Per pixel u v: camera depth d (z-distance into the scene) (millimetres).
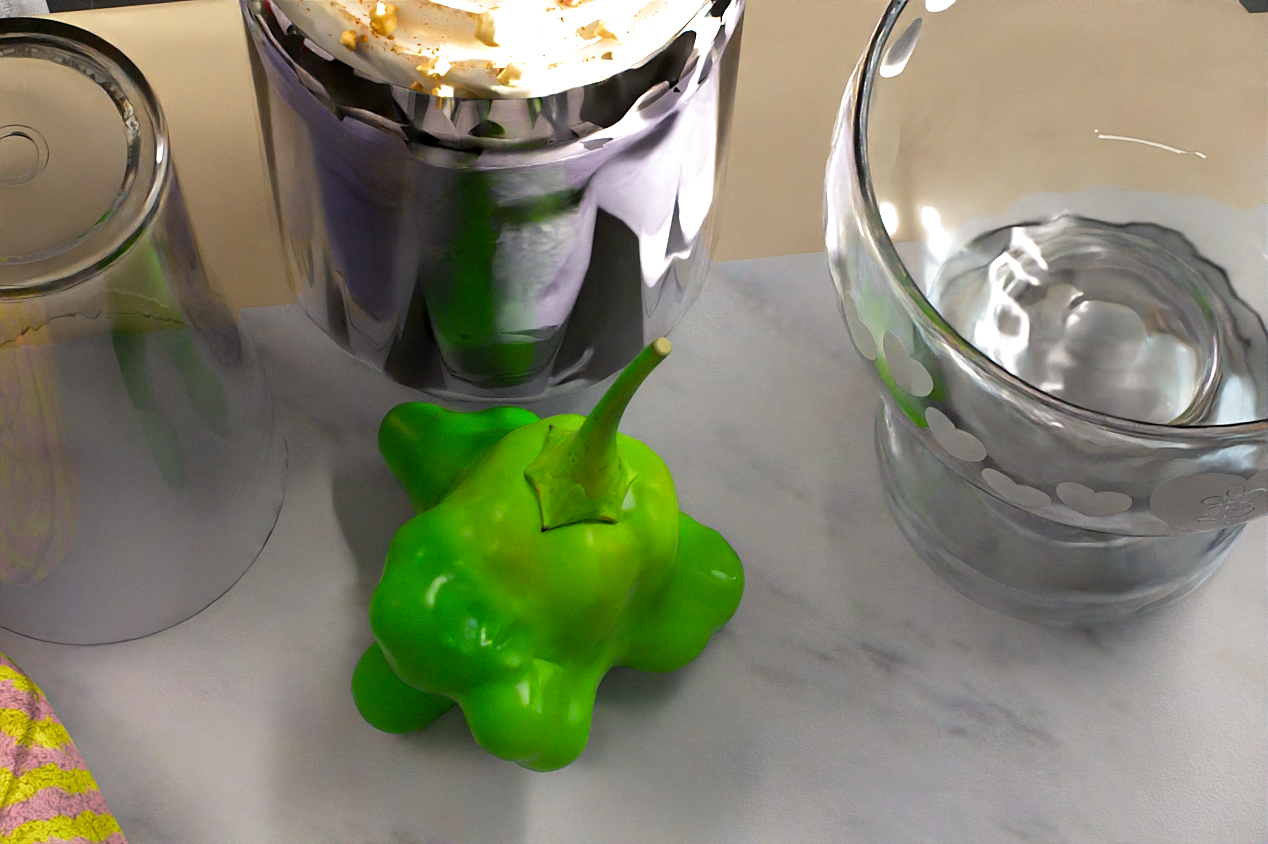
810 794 638
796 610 652
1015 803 638
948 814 637
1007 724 645
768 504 661
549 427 602
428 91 570
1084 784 640
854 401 670
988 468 555
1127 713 646
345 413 666
